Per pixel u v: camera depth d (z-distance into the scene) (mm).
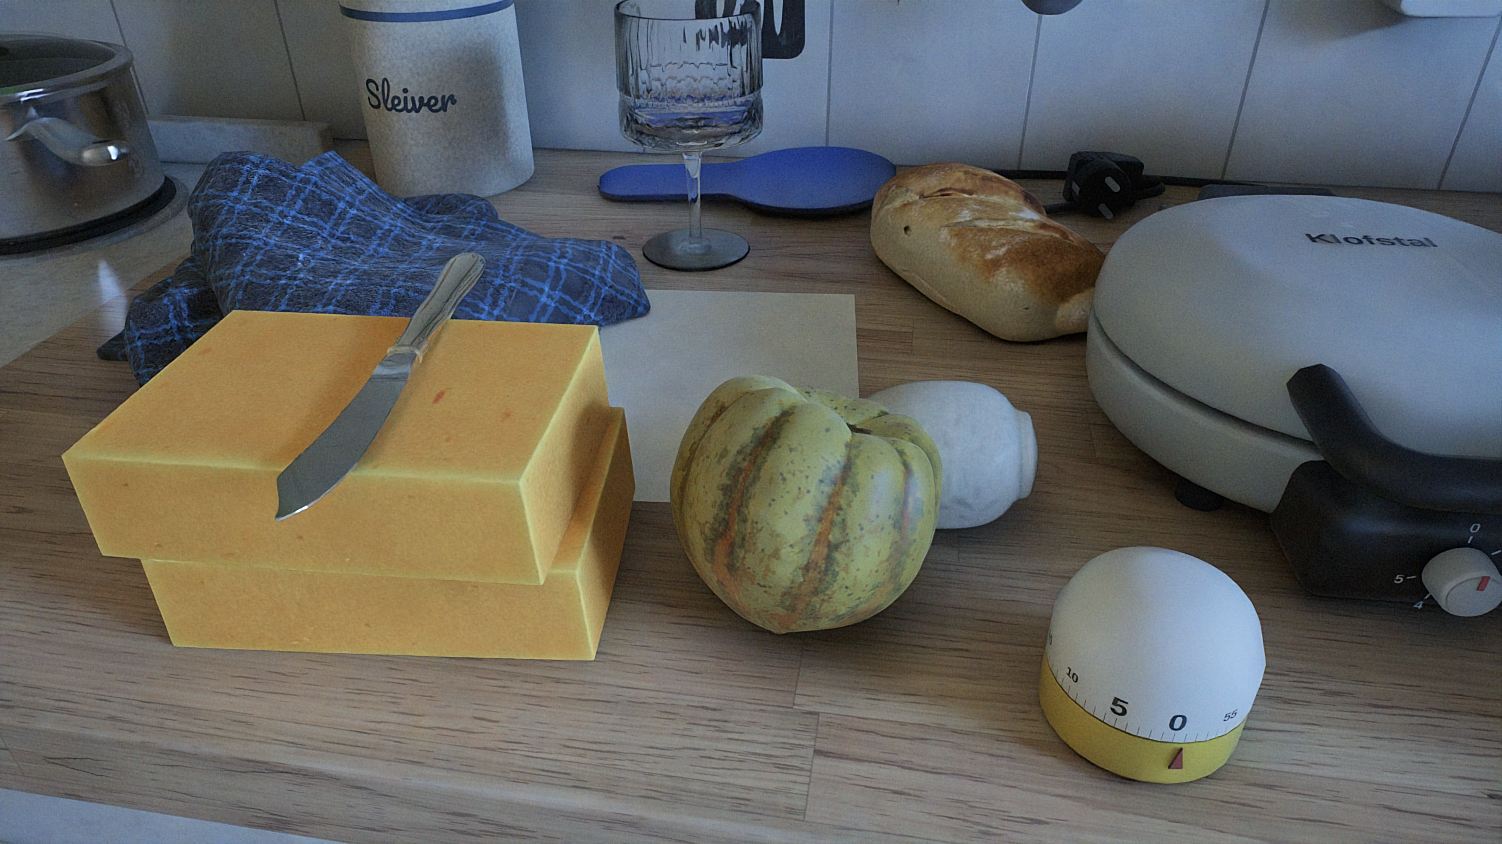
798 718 329
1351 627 362
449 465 308
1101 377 443
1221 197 495
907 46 747
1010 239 536
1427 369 349
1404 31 686
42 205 667
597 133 824
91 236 690
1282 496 380
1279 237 422
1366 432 322
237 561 331
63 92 651
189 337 514
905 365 526
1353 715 328
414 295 499
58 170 666
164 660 353
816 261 640
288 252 516
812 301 590
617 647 357
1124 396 424
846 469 305
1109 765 305
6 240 668
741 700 336
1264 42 704
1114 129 753
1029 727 325
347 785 316
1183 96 732
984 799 302
